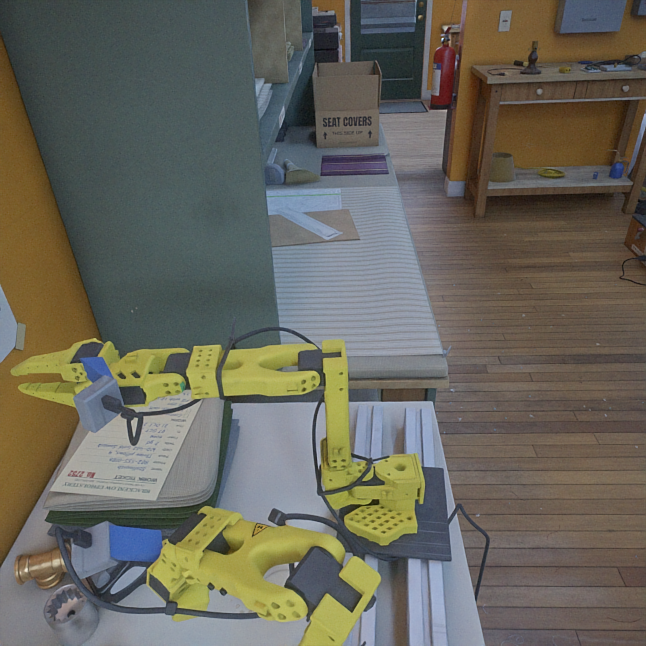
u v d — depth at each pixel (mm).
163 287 914
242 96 739
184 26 693
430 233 3477
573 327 2534
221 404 797
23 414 743
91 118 761
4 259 707
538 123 3711
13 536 716
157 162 793
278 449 829
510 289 2848
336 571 351
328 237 1476
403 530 638
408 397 1064
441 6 6328
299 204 1703
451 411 2091
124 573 622
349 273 1314
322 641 333
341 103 2143
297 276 1312
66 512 674
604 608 1438
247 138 770
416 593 589
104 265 893
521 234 3412
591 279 2904
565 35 3407
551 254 3166
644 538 1605
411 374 1008
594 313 2626
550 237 3359
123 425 755
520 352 2388
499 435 1976
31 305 766
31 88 740
